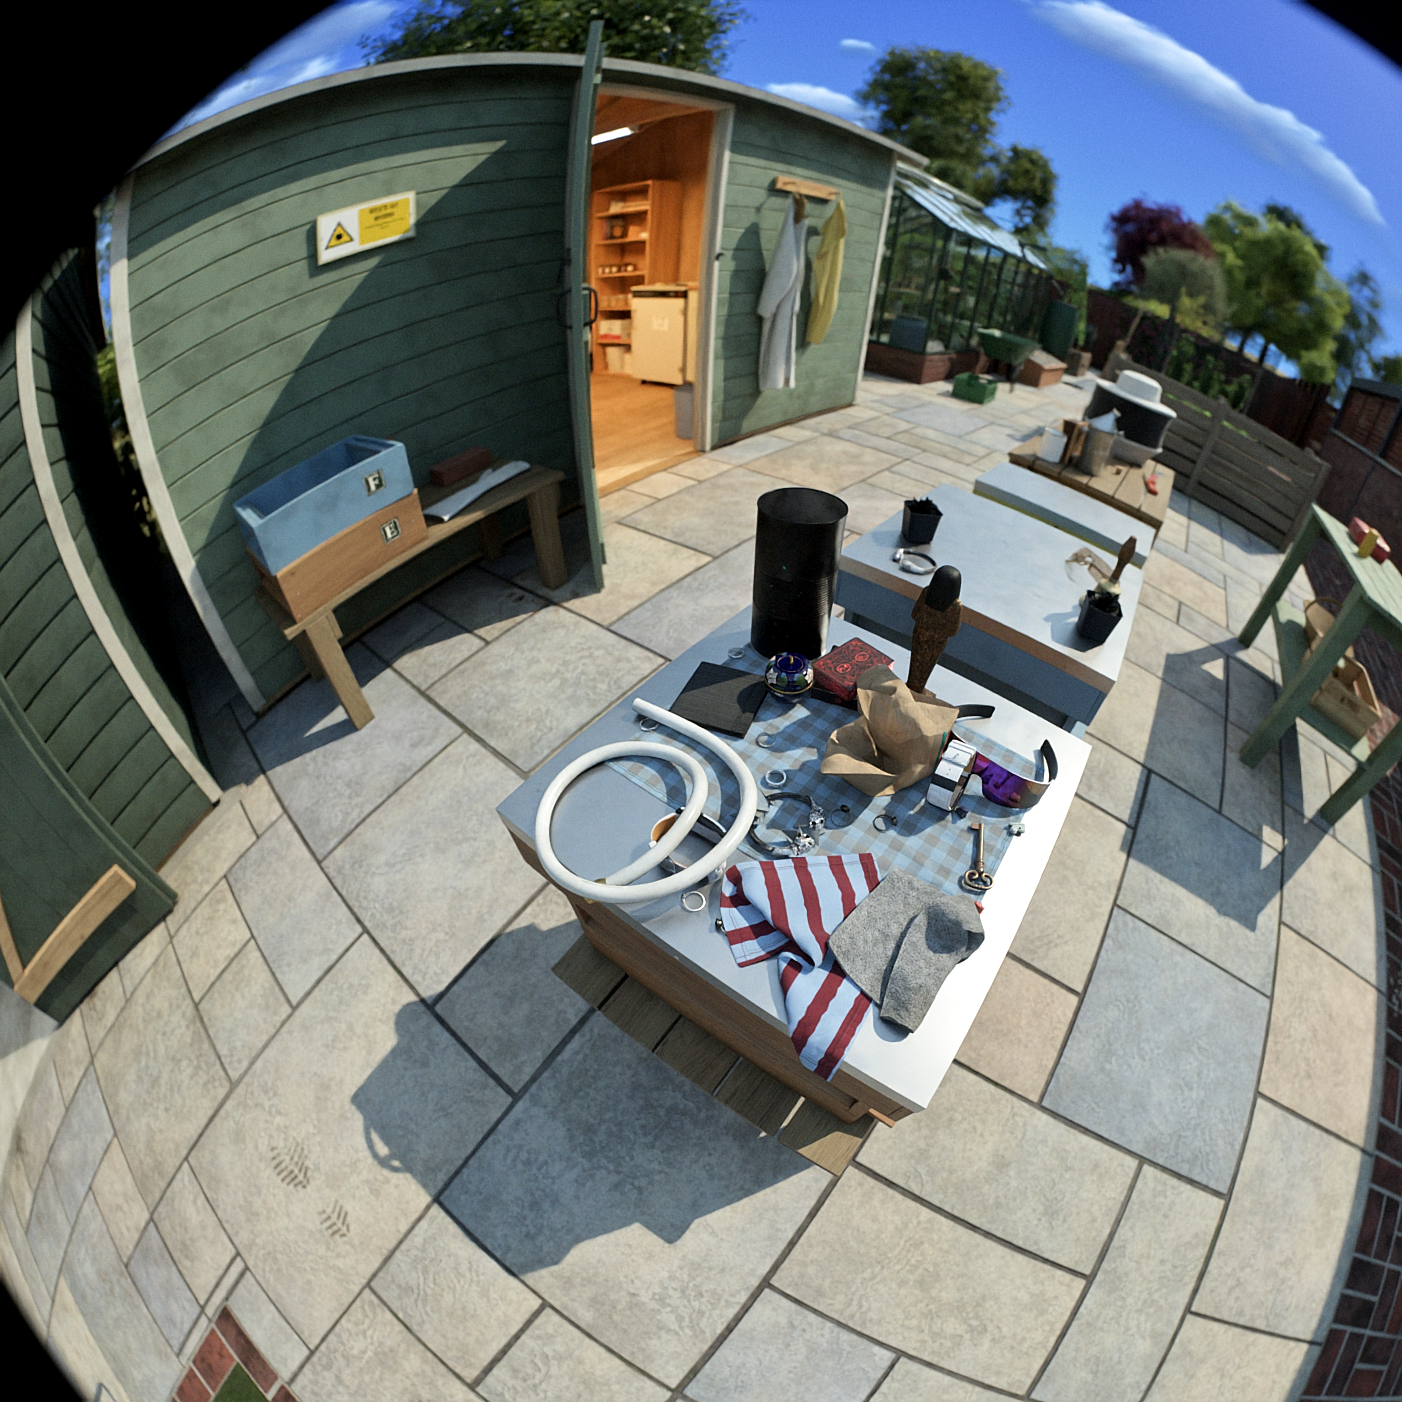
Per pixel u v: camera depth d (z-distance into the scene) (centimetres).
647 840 55.2
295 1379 40.5
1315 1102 103.9
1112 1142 100.2
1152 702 187.9
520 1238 77.6
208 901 99.6
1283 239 1229.6
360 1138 80.6
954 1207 91.3
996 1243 87.1
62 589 41.2
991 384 444.6
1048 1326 76.2
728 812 58.2
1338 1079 107.5
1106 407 182.2
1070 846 144.7
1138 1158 98.0
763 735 64.9
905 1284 81.8
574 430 199.6
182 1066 73.1
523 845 58.3
